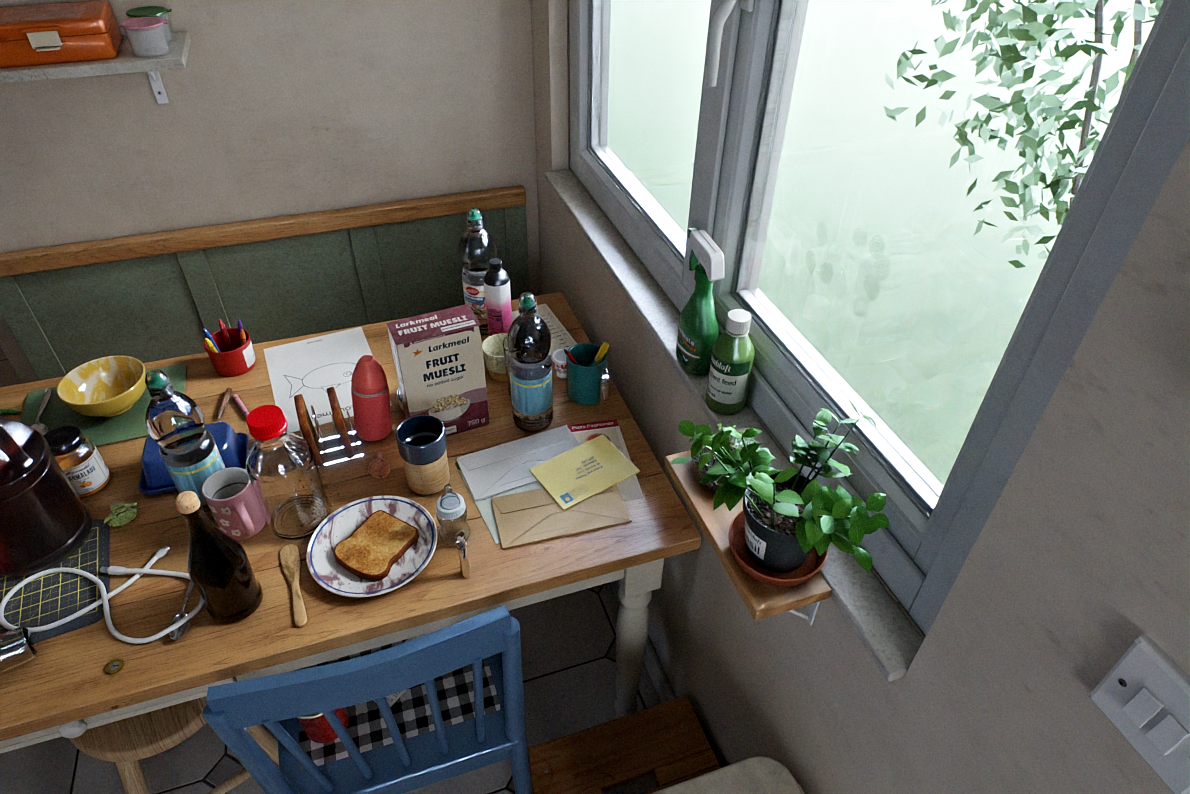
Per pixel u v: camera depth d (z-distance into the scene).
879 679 0.909
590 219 1.666
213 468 1.228
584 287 1.792
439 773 1.297
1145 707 0.553
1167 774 0.550
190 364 1.601
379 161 1.856
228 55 1.613
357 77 1.723
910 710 0.860
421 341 1.290
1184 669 0.531
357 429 1.414
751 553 0.949
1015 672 0.690
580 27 1.602
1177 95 0.503
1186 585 0.518
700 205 1.217
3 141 1.576
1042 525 0.626
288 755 1.272
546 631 1.975
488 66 1.803
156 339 1.925
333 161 1.820
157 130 1.656
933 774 0.843
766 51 1.006
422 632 1.260
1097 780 0.625
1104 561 0.576
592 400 1.513
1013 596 0.673
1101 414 0.553
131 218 1.750
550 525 1.277
